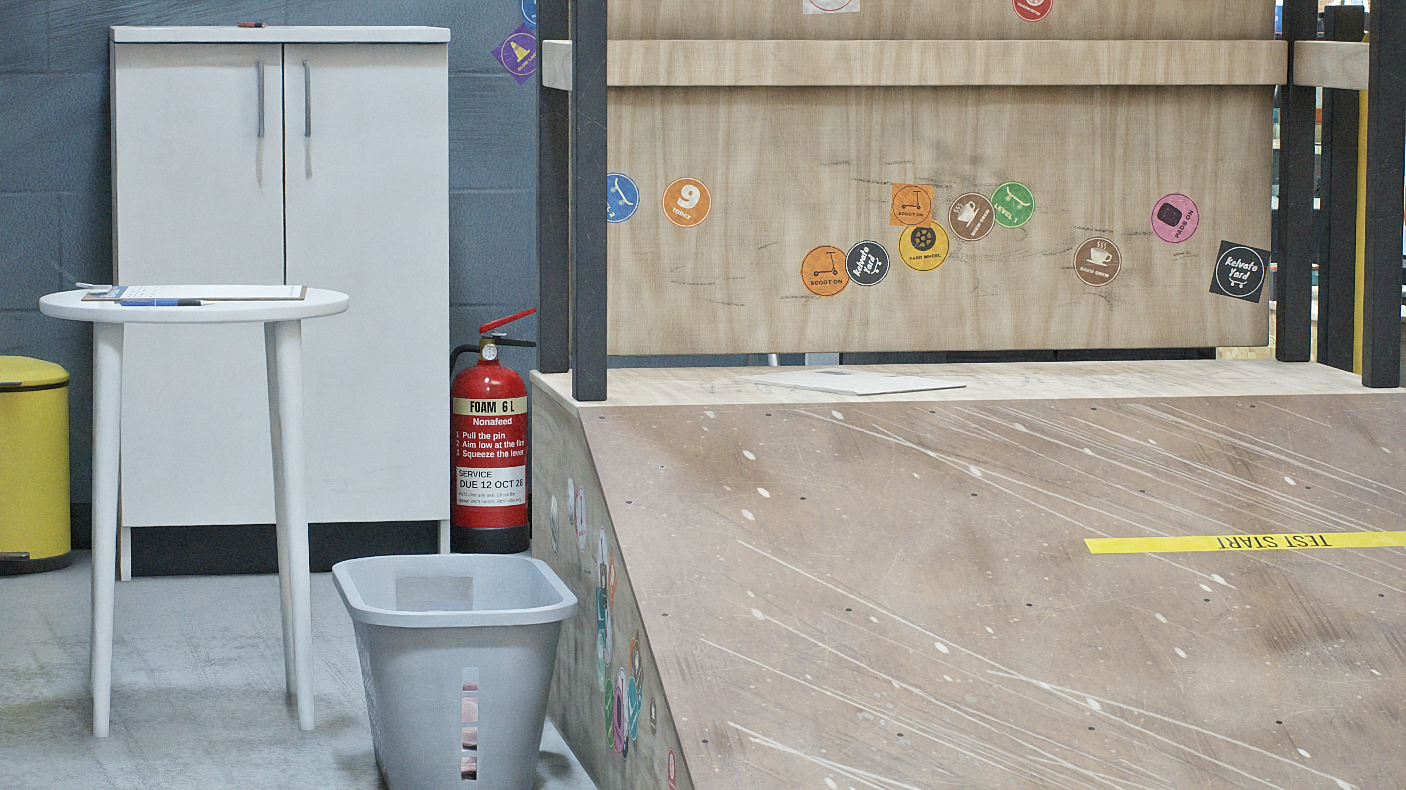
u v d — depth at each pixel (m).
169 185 6.553
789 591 4.580
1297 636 4.556
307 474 6.653
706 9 5.480
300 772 5.015
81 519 7.006
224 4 6.950
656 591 4.558
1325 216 5.666
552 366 5.451
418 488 6.692
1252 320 5.683
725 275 5.529
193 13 6.942
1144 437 5.042
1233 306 5.675
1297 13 5.594
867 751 4.243
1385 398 5.205
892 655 4.450
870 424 5.026
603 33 5.028
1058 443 5.008
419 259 6.646
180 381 6.595
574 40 5.038
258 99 6.530
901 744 4.261
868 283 5.569
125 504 6.601
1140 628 4.549
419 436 6.682
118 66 6.515
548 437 5.337
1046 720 4.332
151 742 5.212
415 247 6.643
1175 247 5.648
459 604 5.185
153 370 6.584
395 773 4.815
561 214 5.429
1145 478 4.928
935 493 4.849
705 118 5.498
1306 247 5.637
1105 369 5.537
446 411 6.685
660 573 4.601
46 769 5.030
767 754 4.223
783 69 5.468
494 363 6.976
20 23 6.888
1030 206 5.601
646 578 4.587
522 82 7.064
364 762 5.082
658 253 5.508
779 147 5.522
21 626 6.160
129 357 6.574
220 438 6.619
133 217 6.548
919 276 5.582
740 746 4.235
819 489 4.839
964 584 4.625
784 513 4.770
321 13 6.984
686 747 4.226
